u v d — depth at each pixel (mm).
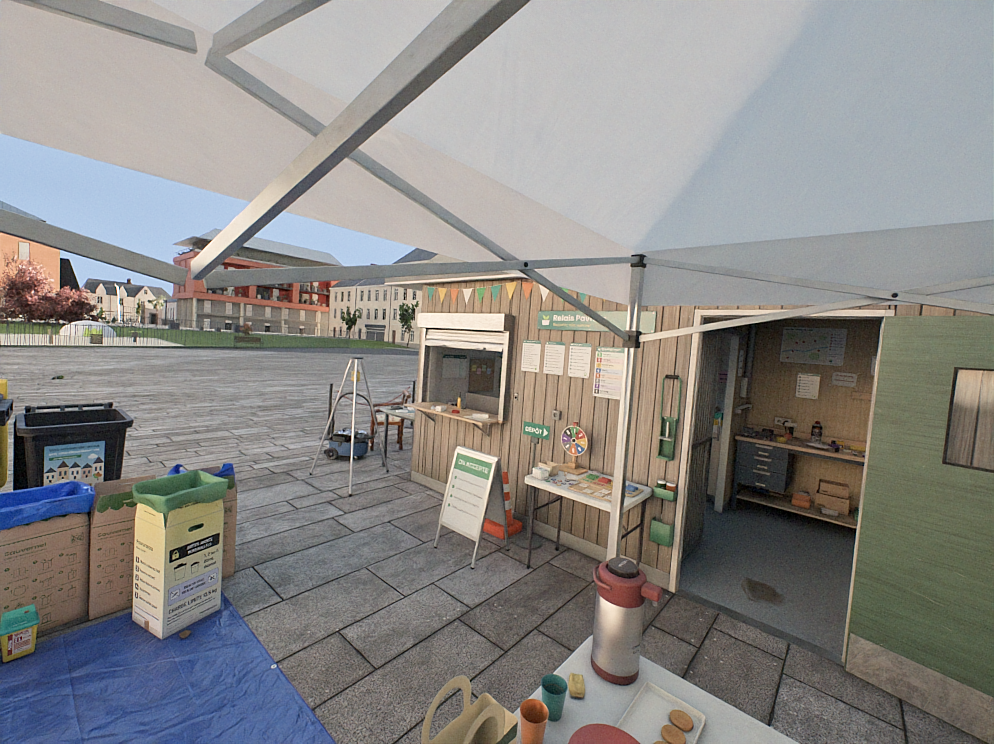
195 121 587
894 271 1216
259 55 637
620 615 1276
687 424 3056
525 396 4015
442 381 5271
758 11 803
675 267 1569
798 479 4985
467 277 4374
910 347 2247
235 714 1902
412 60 242
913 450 2230
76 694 1951
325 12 604
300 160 336
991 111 891
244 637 2373
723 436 4774
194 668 2138
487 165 998
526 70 781
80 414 3357
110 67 519
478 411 4564
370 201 800
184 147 580
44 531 2290
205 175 601
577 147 1023
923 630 2190
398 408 5604
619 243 1602
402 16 636
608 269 1559
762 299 1428
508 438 4150
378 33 650
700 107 1011
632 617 1276
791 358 5033
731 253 1490
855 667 2395
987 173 1001
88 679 2035
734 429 4907
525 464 4011
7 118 462
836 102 979
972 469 2073
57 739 1741
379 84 264
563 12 696
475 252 1025
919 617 2202
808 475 4924
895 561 2276
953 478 2119
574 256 1371
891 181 1097
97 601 2450
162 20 552
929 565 2178
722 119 1078
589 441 3570
